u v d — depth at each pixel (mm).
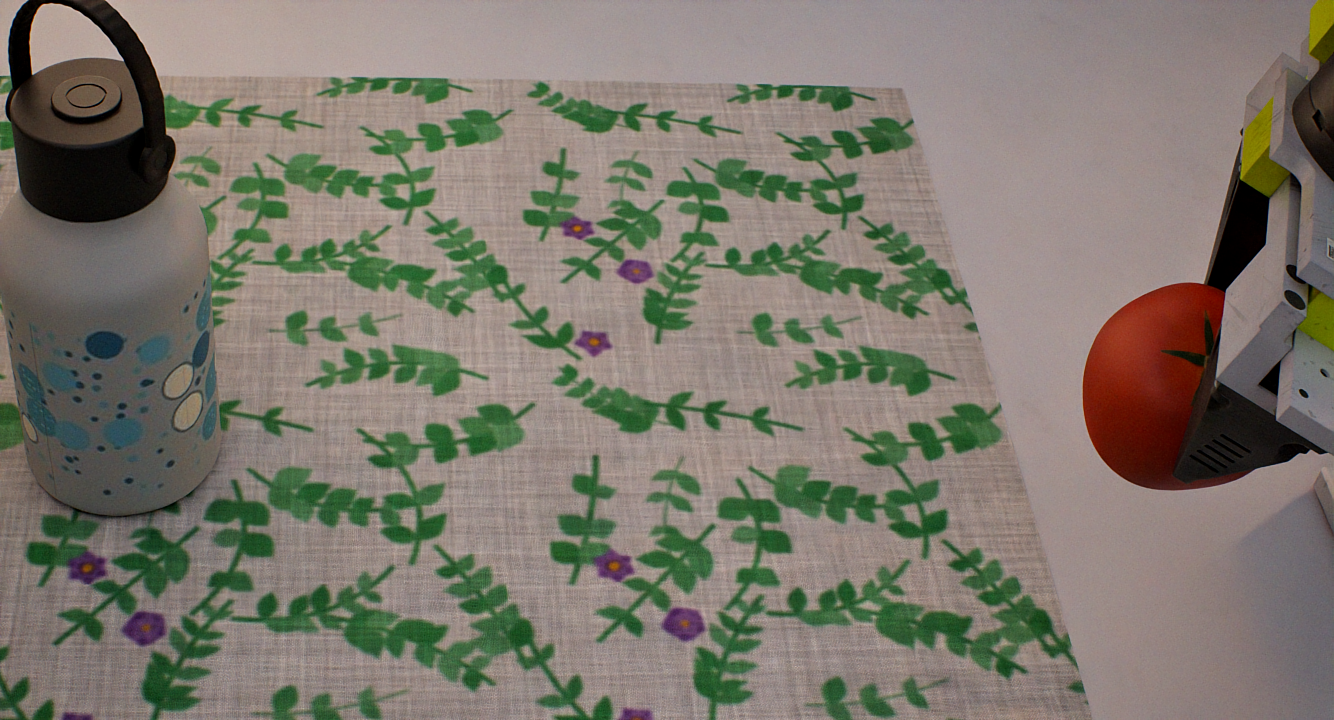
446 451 749
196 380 688
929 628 711
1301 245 524
